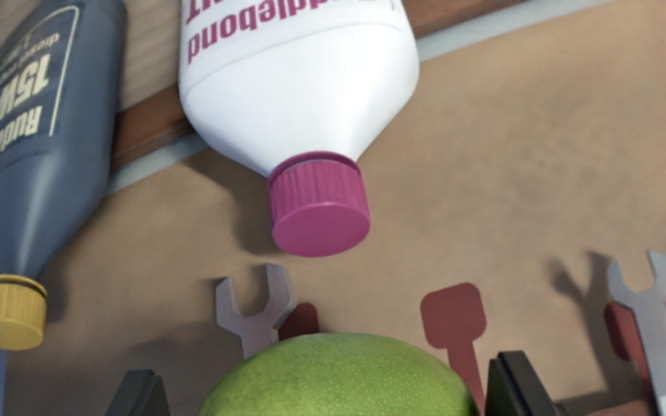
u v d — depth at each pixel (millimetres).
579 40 311
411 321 303
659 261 217
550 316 270
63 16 336
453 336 289
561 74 309
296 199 224
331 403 111
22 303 287
